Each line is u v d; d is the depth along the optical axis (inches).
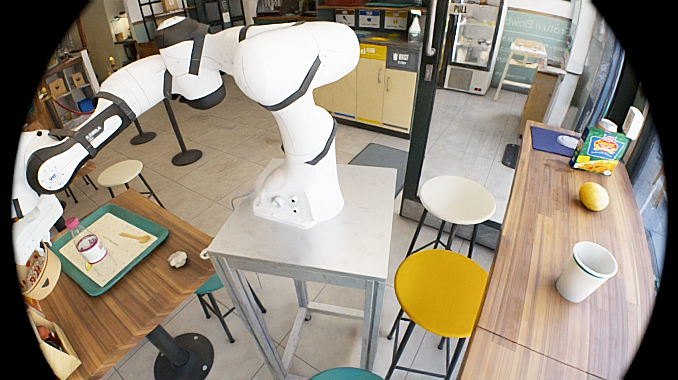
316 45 17.73
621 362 14.77
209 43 23.10
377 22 113.79
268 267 23.54
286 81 17.21
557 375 15.03
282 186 24.72
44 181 17.96
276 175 25.36
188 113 149.37
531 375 15.24
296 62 16.98
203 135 126.87
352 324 57.47
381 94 109.65
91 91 152.92
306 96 18.78
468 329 29.33
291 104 18.66
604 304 18.22
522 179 30.18
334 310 54.02
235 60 16.40
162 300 29.22
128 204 42.19
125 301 29.03
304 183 23.85
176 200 90.52
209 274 32.71
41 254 23.30
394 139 118.03
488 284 20.41
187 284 30.82
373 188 29.72
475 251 71.08
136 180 100.72
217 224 81.27
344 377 26.23
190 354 51.59
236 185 95.81
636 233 23.30
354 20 118.35
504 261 21.80
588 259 18.67
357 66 108.11
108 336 25.83
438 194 47.17
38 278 21.08
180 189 95.14
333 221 26.03
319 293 63.20
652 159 37.20
